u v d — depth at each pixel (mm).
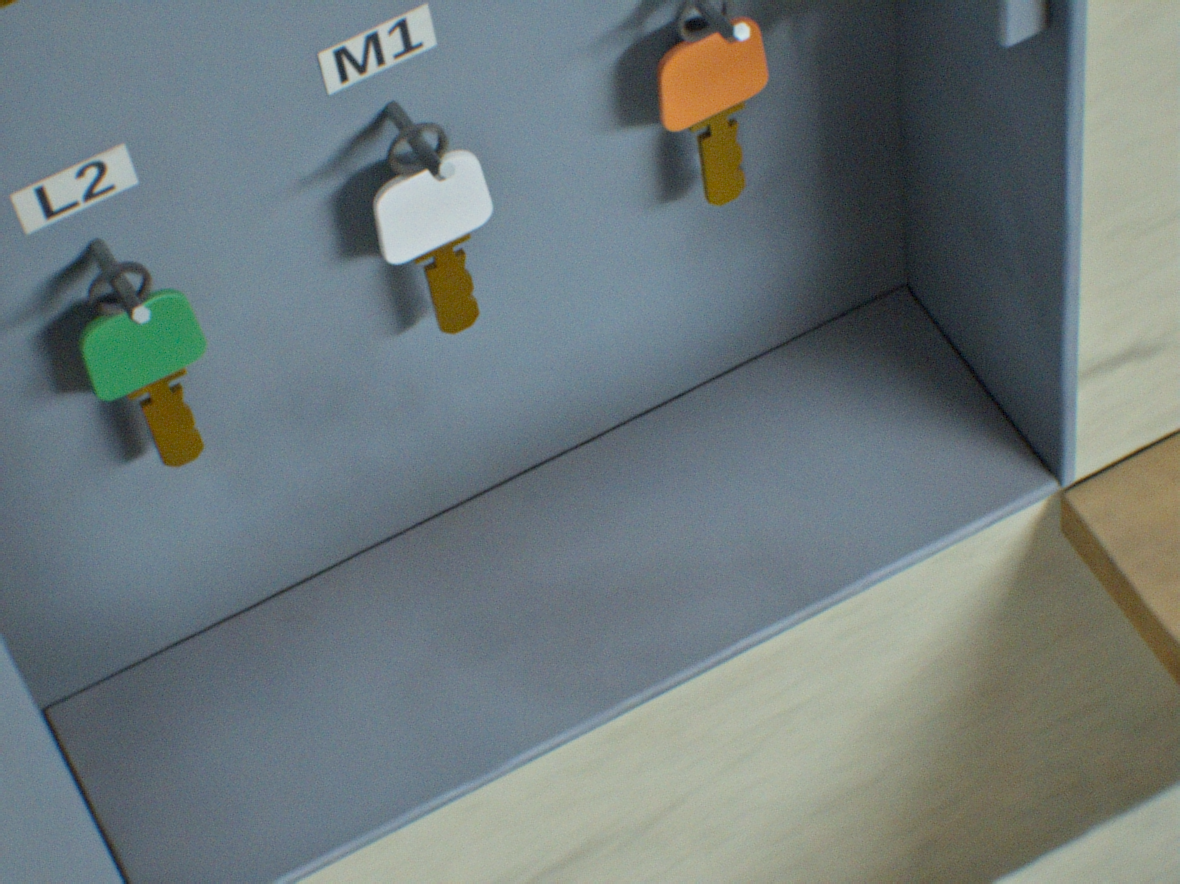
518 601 669
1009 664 878
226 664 668
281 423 637
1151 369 798
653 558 671
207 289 597
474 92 593
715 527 674
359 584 676
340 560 681
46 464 611
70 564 637
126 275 583
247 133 572
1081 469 818
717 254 666
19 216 559
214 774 653
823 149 657
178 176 571
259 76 563
